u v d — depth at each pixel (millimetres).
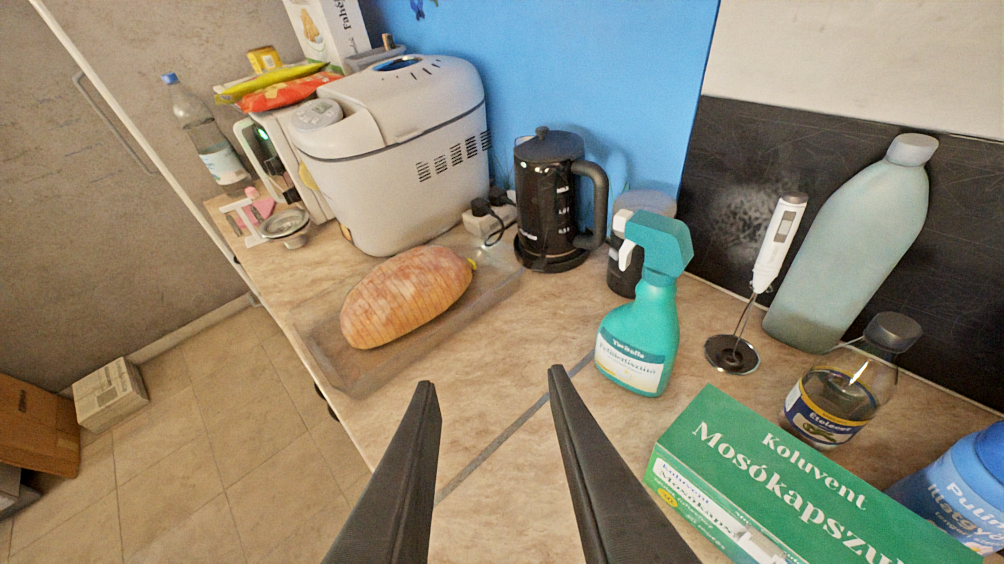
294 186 899
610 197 742
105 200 1643
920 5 350
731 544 380
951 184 395
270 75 858
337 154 655
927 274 447
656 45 536
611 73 607
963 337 453
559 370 111
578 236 714
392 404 580
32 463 1461
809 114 451
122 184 1656
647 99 586
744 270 615
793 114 462
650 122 601
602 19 573
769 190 526
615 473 76
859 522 322
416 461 87
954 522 329
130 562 1321
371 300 618
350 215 759
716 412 404
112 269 1762
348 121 642
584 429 88
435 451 105
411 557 74
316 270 850
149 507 1451
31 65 1362
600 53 603
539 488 470
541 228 694
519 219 724
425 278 643
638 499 70
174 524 1394
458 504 468
